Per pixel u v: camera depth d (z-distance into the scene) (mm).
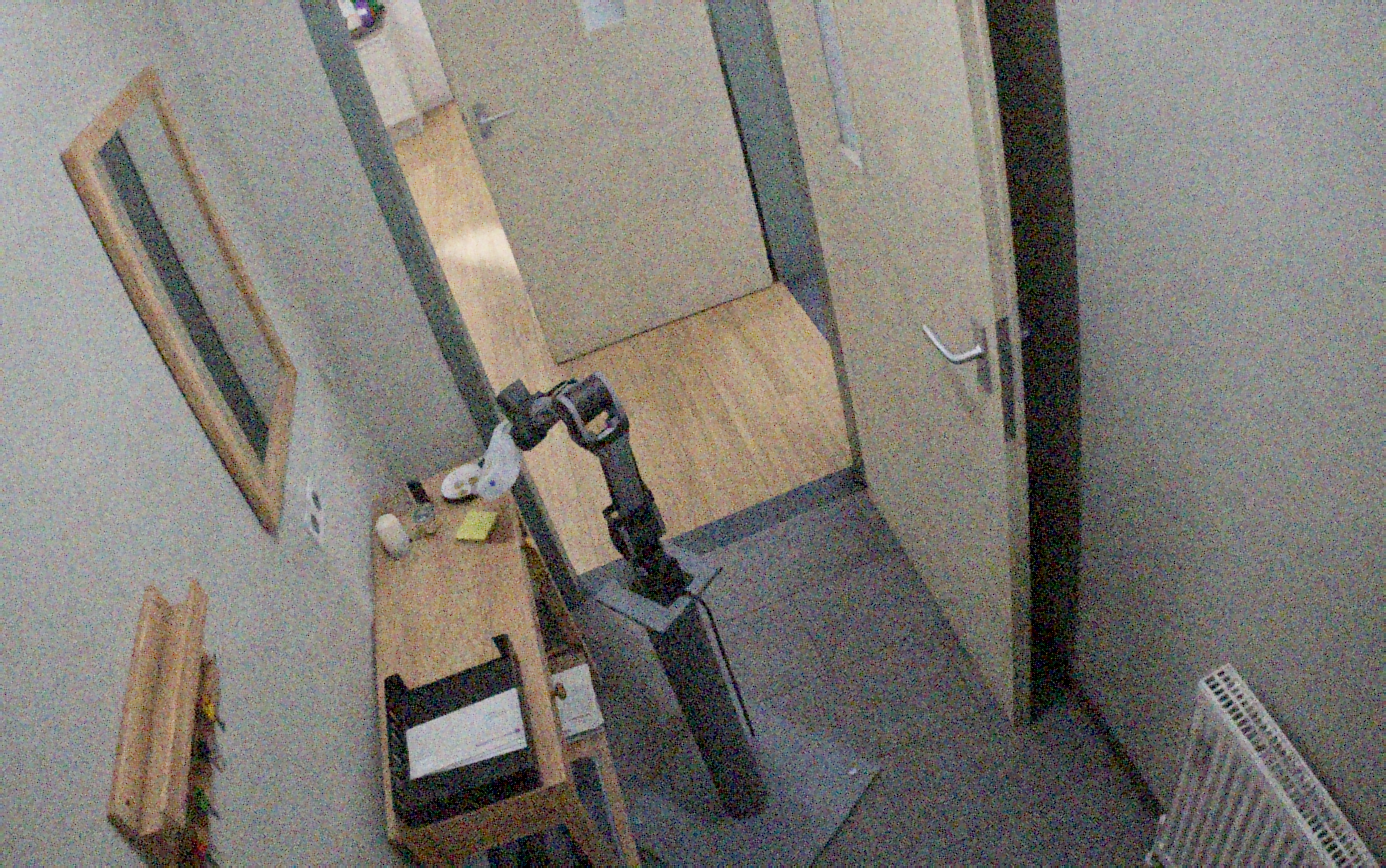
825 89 1976
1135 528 1704
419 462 2549
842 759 2318
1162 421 1484
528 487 2673
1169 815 1675
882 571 2762
